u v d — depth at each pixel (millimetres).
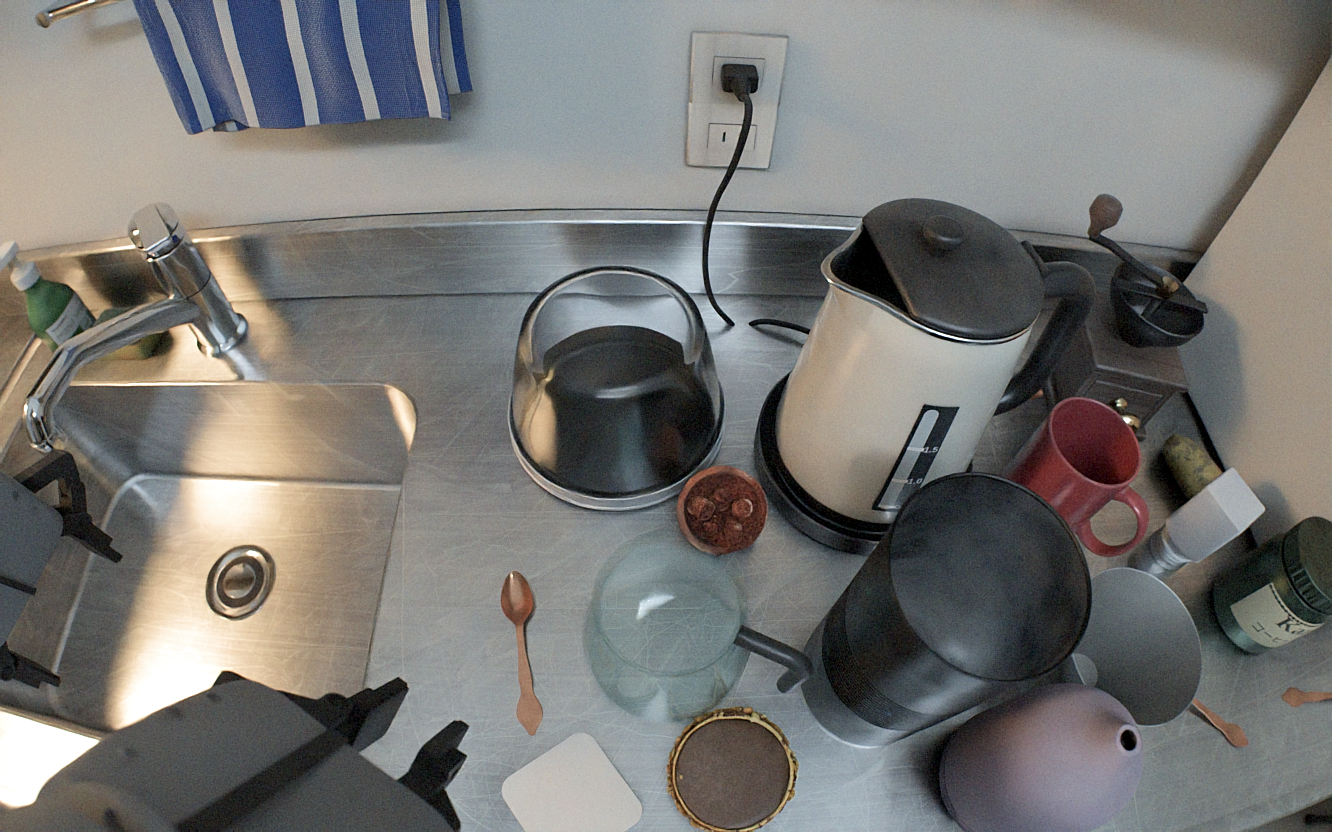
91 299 606
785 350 600
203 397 580
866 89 473
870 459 416
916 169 533
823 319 401
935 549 361
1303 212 416
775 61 448
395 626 440
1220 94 438
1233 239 505
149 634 575
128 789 118
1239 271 501
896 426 387
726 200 566
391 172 530
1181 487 507
